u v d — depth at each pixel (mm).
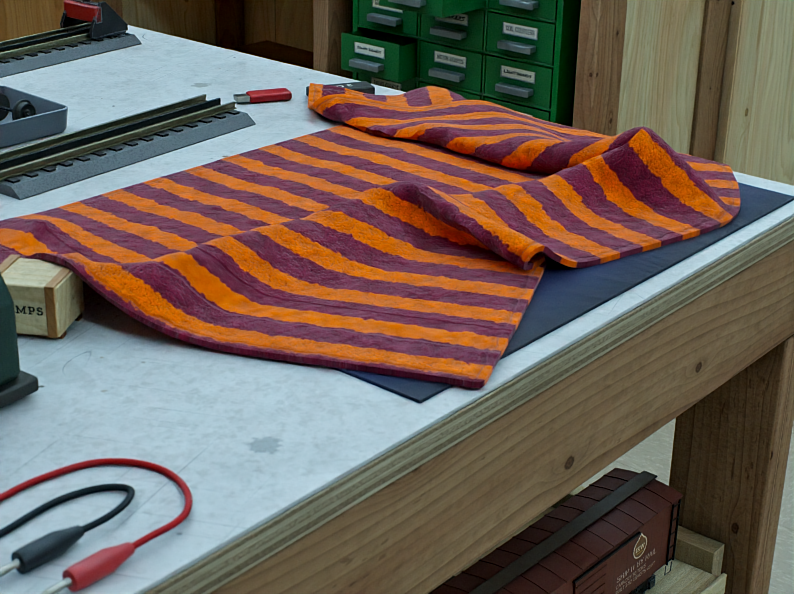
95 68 1416
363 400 793
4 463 723
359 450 742
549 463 887
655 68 2612
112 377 812
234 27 3579
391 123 1225
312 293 908
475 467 819
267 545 687
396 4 2537
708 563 1228
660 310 946
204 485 708
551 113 2542
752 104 2928
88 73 1399
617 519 1133
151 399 789
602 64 2447
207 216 1029
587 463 927
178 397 791
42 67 1414
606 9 2409
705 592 1193
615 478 1191
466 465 811
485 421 812
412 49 2687
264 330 857
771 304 1093
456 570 834
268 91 1322
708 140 2836
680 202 1055
